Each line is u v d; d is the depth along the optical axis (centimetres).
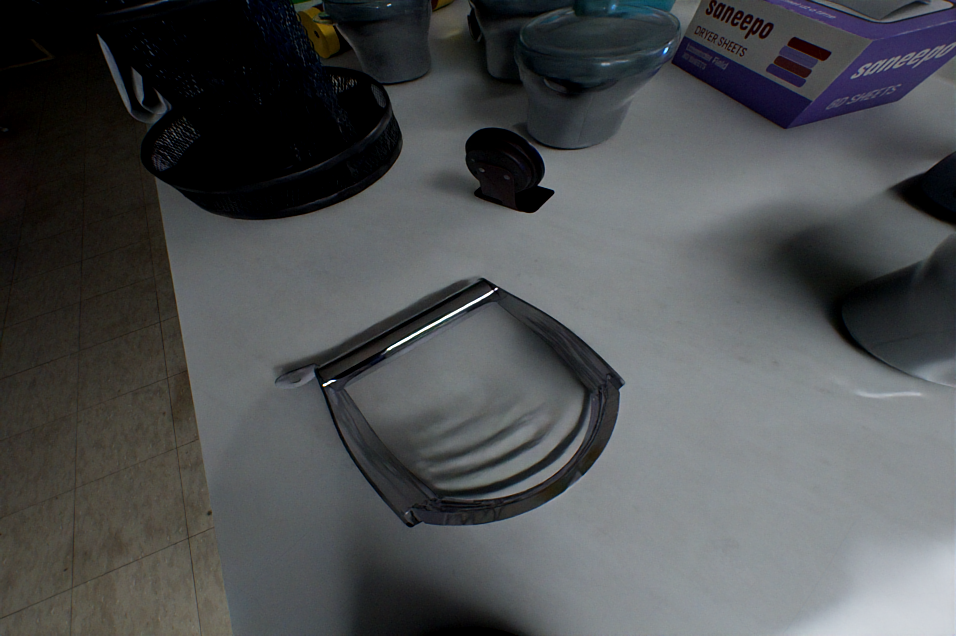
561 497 15.7
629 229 23.4
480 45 40.1
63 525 89.9
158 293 129.4
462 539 15.2
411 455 17.3
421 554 15.1
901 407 16.1
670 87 31.7
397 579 14.7
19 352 121.6
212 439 18.8
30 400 110.8
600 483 15.8
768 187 24.1
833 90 24.0
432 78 37.2
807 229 21.9
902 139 25.1
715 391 17.4
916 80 25.4
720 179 25.0
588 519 15.1
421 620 13.9
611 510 15.2
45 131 209.3
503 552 14.8
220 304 23.7
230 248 26.6
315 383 19.9
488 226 24.9
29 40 257.9
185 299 24.3
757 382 17.4
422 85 36.6
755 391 17.2
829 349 17.9
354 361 17.9
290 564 15.4
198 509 88.4
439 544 15.2
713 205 23.7
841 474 15.0
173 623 76.6
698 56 30.9
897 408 16.1
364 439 16.0
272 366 20.8
